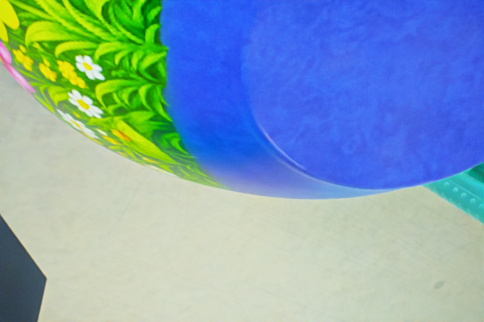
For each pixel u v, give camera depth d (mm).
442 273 377
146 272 319
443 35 157
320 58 150
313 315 360
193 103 154
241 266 334
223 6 143
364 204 341
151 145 170
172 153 169
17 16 173
